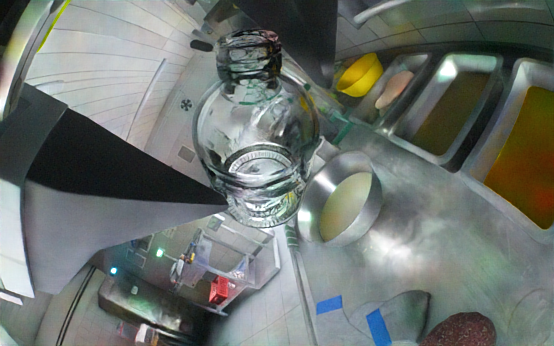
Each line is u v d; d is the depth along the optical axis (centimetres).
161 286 304.0
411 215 31.5
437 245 24.7
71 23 55.3
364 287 31.7
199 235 252.7
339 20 60.5
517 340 7.4
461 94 27.7
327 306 35.3
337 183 49.4
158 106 388.1
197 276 219.7
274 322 179.5
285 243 246.7
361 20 19.1
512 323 9.4
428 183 31.4
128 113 269.7
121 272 258.5
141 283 273.5
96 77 137.7
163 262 278.6
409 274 26.2
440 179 29.4
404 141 32.2
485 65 22.3
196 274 215.0
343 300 33.6
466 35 25.4
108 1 75.6
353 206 41.3
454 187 26.4
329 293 37.2
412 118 35.0
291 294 185.4
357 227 33.0
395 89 42.9
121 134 285.0
